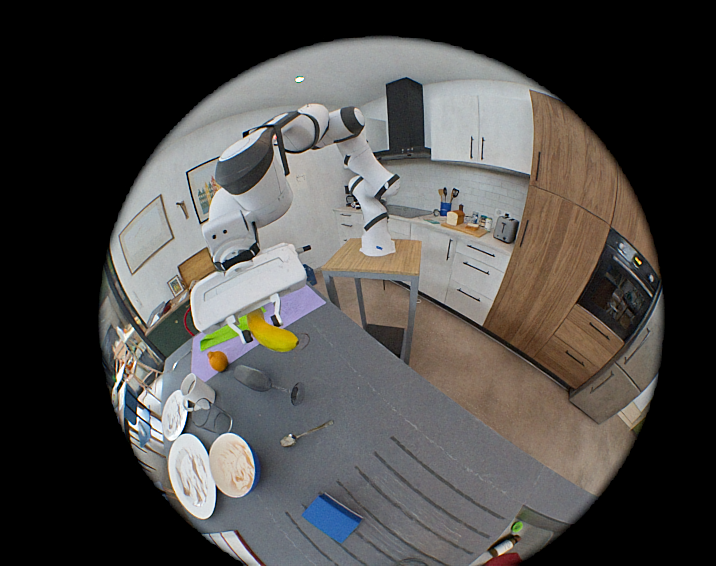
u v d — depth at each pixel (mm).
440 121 840
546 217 676
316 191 1953
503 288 1196
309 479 247
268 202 217
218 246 180
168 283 1032
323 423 343
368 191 622
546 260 819
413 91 778
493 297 1308
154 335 854
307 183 1800
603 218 348
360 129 334
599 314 600
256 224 253
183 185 703
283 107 870
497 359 1410
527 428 912
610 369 530
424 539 147
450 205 1533
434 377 1355
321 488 235
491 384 1246
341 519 168
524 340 1229
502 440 278
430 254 1588
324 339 521
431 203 1786
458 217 1256
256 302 222
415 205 1958
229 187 145
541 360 1146
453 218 1272
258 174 156
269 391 394
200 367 426
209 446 246
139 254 576
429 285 1813
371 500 221
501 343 1519
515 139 583
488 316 1437
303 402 378
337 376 432
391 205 2119
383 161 1757
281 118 147
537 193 635
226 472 196
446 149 1011
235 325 207
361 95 1013
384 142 1573
